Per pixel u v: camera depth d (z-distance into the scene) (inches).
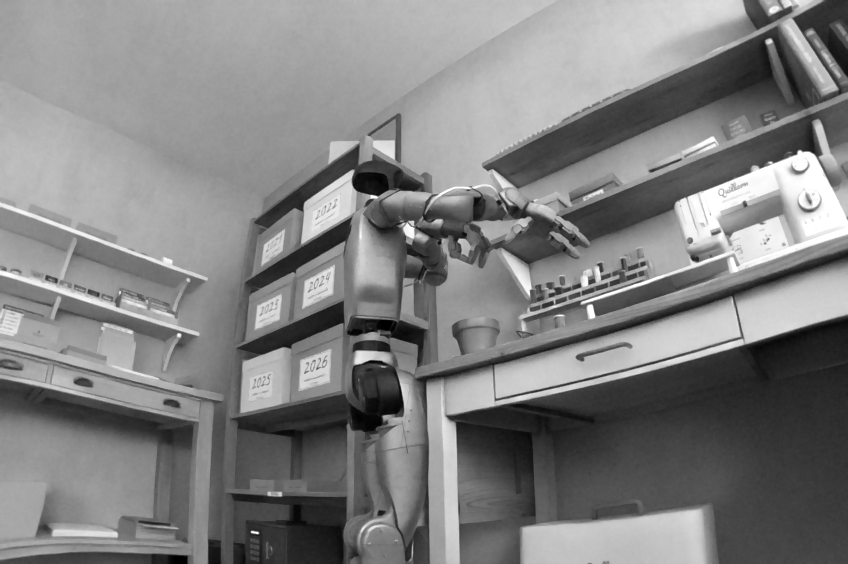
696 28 58.92
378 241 46.67
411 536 35.19
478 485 49.08
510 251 65.42
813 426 38.33
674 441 48.03
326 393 66.63
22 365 60.79
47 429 78.43
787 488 38.26
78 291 85.35
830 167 32.86
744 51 46.74
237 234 127.76
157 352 102.01
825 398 38.29
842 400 37.28
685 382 39.86
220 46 87.68
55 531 60.48
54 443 78.62
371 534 34.14
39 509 59.94
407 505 35.74
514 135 78.04
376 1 81.28
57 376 64.49
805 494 37.11
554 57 76.84
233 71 94.29
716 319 30.28
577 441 56.11
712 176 49.39
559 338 37.42
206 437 81.21
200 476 77.77
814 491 36.72
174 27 81.54
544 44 79.35
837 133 41.26
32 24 76.83
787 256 26.74
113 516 82.42
